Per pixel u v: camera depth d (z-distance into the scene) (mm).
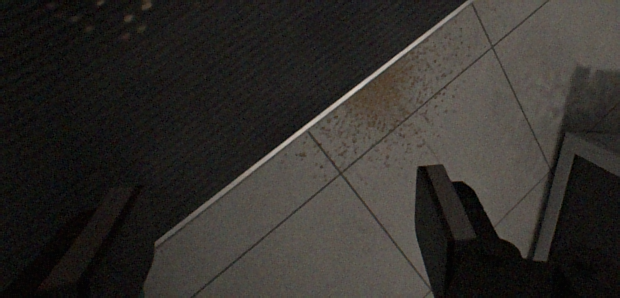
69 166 237
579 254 113
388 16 309
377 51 311
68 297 99
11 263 236
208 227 907
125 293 117
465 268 108
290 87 286
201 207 278
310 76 291
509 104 1238
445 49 1098
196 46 255
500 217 1309
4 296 102
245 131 278
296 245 1011
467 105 1166
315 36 287
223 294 950
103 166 245
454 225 123
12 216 231
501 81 1207
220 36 261
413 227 1161
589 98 1395
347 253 1080
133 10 237
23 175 229
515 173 1303
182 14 249
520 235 1367
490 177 1258
